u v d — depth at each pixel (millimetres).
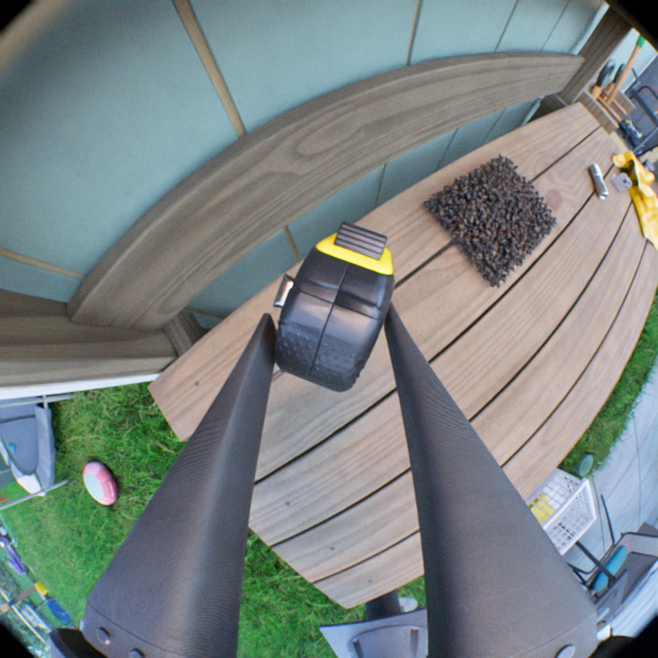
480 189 278
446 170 298
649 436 938
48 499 1081
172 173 173
